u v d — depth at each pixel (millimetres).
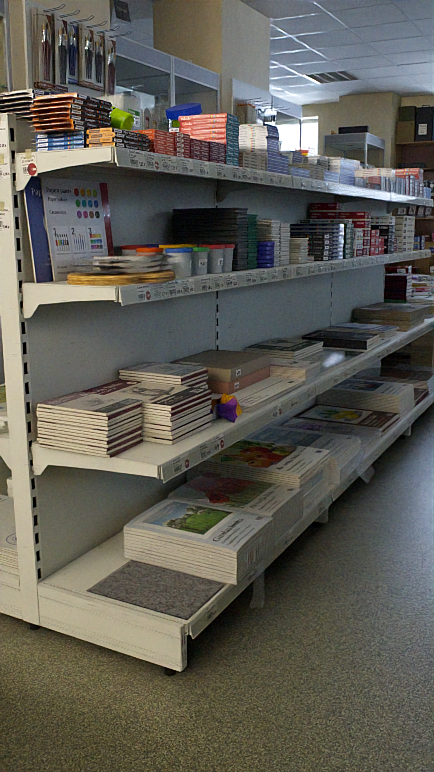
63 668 1747
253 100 6306
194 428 1882
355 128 9457
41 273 1729
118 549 2073
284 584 2163
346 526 2583
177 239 2230
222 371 2228
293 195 3135
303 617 1977
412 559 2319
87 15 4291
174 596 1799
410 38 7146
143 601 1775
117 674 1723
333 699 1626
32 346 1777
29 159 1635
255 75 6335
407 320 3870
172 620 1698
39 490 1852
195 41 5858
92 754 1454
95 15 4355
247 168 2091
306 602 2057
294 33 6976
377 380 4100
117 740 1496
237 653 1809
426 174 10395
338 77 9101
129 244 2096
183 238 2219
